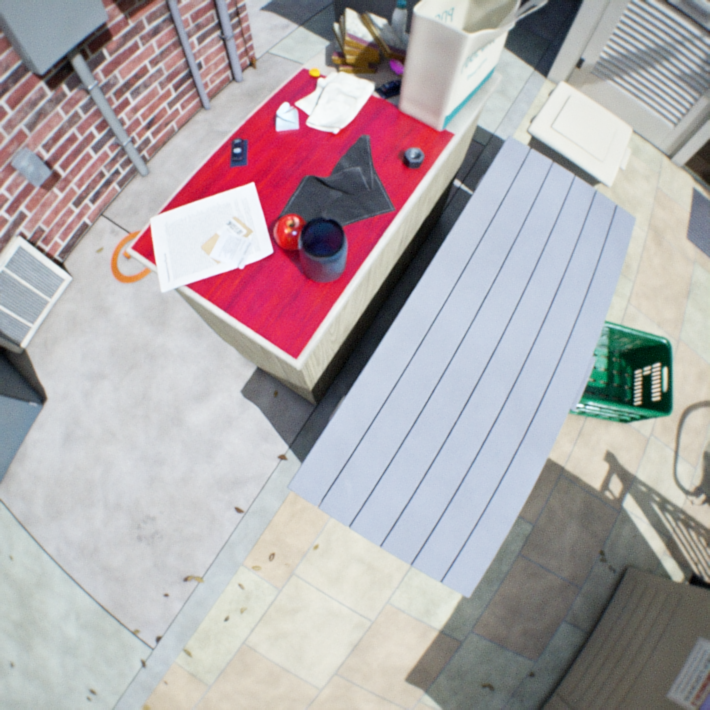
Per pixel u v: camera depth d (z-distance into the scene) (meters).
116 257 1.904
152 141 2.013
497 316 1.199
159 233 0.930
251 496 1.627
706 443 1.653
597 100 2.191
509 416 1.121
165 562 1.545
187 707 1.357
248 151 0.993
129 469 1.647
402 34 1.057
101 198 1.927
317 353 1.063
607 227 1.292
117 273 1.881
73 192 1.728
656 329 1.816
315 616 1.493
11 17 0.832
